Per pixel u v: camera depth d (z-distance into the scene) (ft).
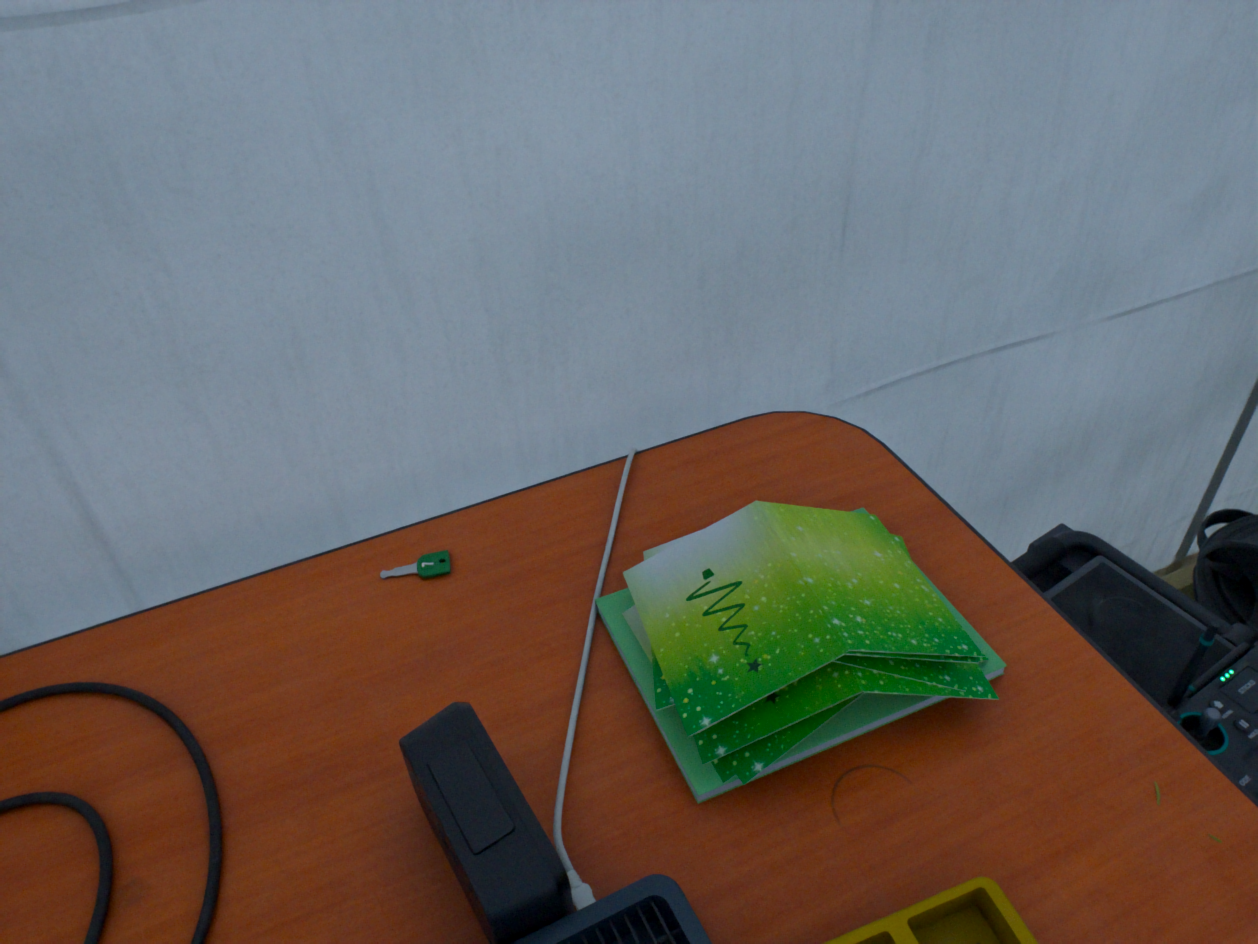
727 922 1.753
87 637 2.307
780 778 1.970
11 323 1.945
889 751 2.010
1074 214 3.121
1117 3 2.678
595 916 1.633
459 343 2.417
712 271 2.625
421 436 2.540
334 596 2.385
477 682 2.174
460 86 2.044
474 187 2.189
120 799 1.975
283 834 1.909
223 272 2.061
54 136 1.783
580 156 2.262
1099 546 3.114
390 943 1.740
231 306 2.113
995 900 1.671
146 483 2.289
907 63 2.502
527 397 2.605
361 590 2.397
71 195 1.855
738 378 2.907
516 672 2.192
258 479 2.404
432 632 2.288
